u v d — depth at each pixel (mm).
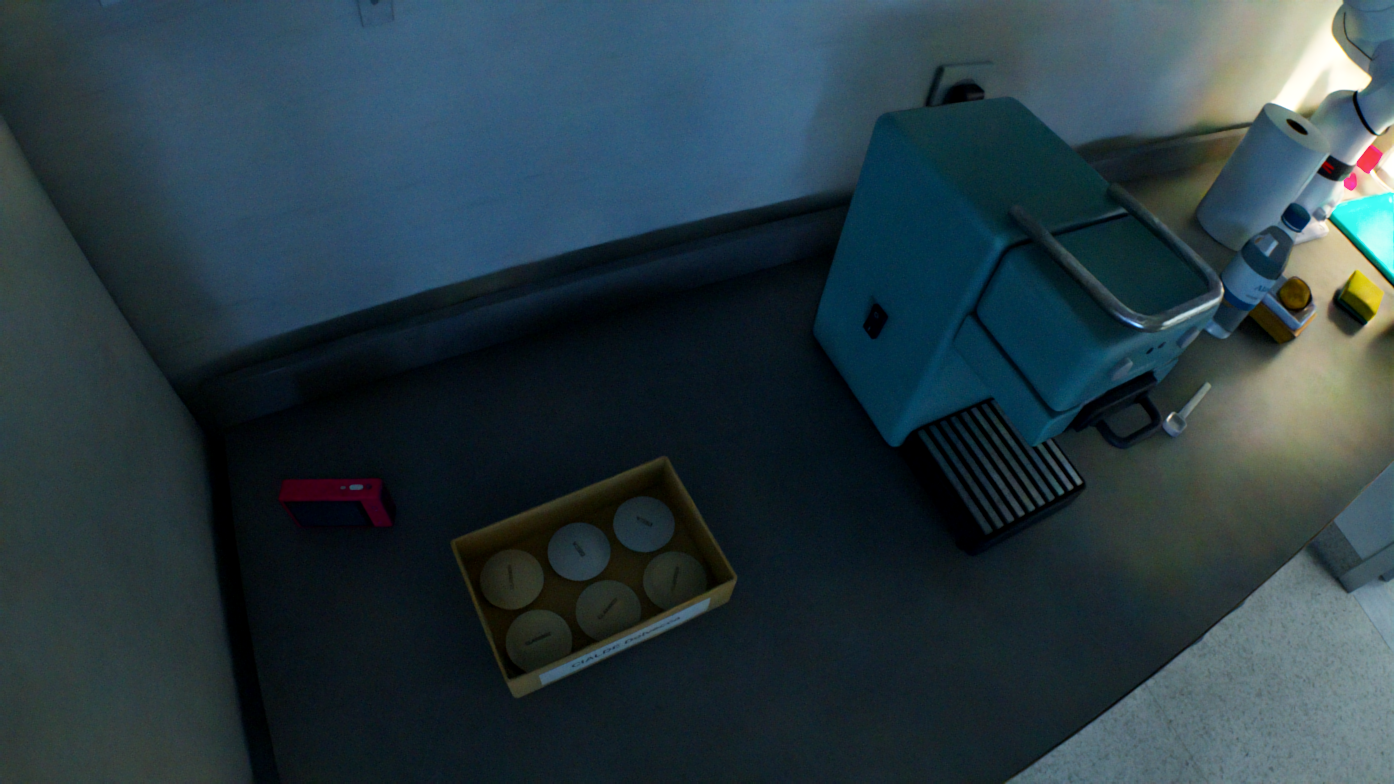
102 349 487
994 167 565
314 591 601
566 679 586
